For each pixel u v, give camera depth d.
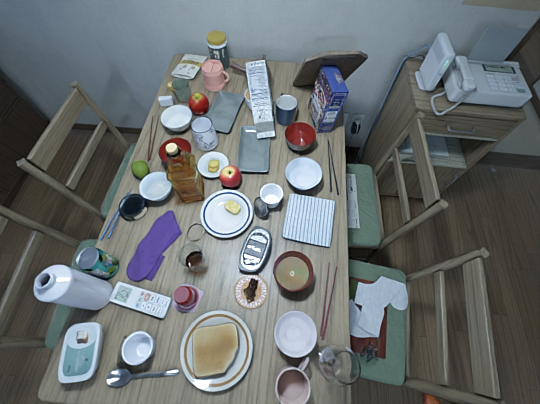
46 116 1.883
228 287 0.817
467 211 1.731
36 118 1.771
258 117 1.004
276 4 1.122
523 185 1.831
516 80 1.080
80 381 0.698
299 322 0.759
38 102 1.765
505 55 1.092
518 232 1.672
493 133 1.176
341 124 1.120
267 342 0.751
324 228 0.898
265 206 0.890
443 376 0.796
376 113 1.591
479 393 0.670
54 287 0.607
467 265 0.815
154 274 0.826
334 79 0.949
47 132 0.952
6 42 1.390
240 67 1.182
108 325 0.760
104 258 0.757
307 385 0.649
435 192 0.875
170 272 0.833
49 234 1.022
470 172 1.870
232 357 0.701
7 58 1.478
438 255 1.594
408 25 1.144
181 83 1.133
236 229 0.885
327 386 0.707
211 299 0.800
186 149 1.013
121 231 0.889
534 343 1.388
